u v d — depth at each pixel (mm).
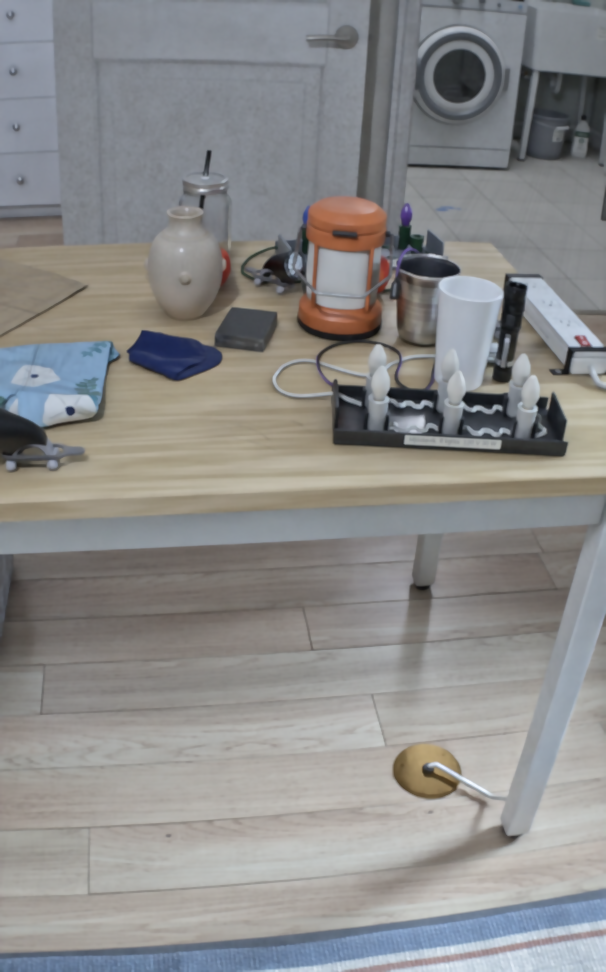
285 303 1378
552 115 5188
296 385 1170
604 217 4242
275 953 1302
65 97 2555
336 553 2101
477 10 4348
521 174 4828
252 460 1026
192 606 1937
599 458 1061
